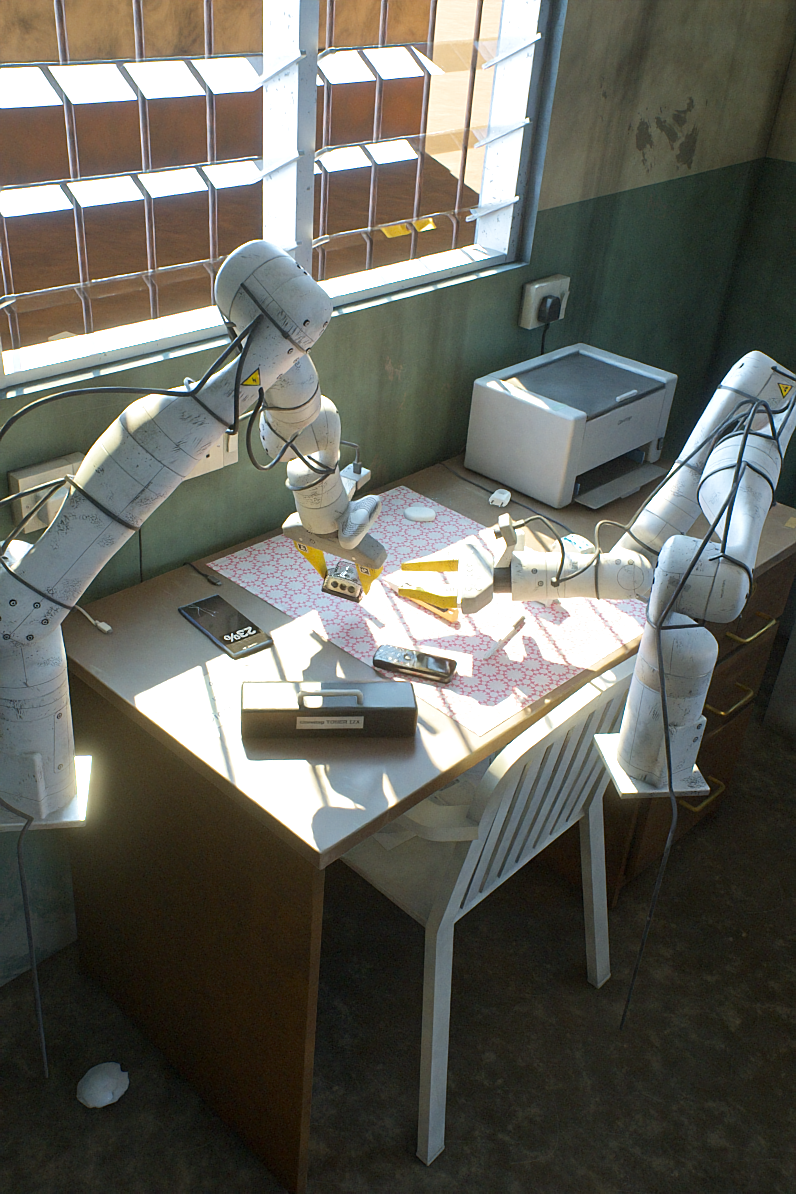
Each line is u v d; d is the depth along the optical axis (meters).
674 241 2.686
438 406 2.295
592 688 1.583
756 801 2.632
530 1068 2.003
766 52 2.626
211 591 1.829
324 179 2.004
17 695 1.265
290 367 1.195
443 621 1.794
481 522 2.088
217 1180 1.805
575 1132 1.910
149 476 1.169
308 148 1.819
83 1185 1.790
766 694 2.992
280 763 1.483
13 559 1.217
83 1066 1.957
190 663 1.658
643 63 2.314
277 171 1.850
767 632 2.238
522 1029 2.068
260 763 1.480
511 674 1.683
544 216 2.287
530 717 1.607
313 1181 1.812
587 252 2.448
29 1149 1.833
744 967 2.223
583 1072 2.004
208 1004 1.775
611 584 1.652
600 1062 2.023
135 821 1.738
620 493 2.190
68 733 1.341
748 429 1.319
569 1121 1.925
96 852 1.888
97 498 1.170
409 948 2.204
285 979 1.565
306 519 1.577
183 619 1.755
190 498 1.906
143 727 1.566
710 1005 2.142
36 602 1.195
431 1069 1.774
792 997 2.173
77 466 1.671
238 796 1.444
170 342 1.780
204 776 1.490
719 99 2.567
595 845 1.992
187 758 1.506
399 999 2.104
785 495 3.082
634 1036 2.073
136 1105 1.902
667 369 2.928
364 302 2.044
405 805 1.449
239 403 1.170
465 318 2.240
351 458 2.164
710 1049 2.063
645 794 1.465
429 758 1.509
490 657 1.716
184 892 1.701
